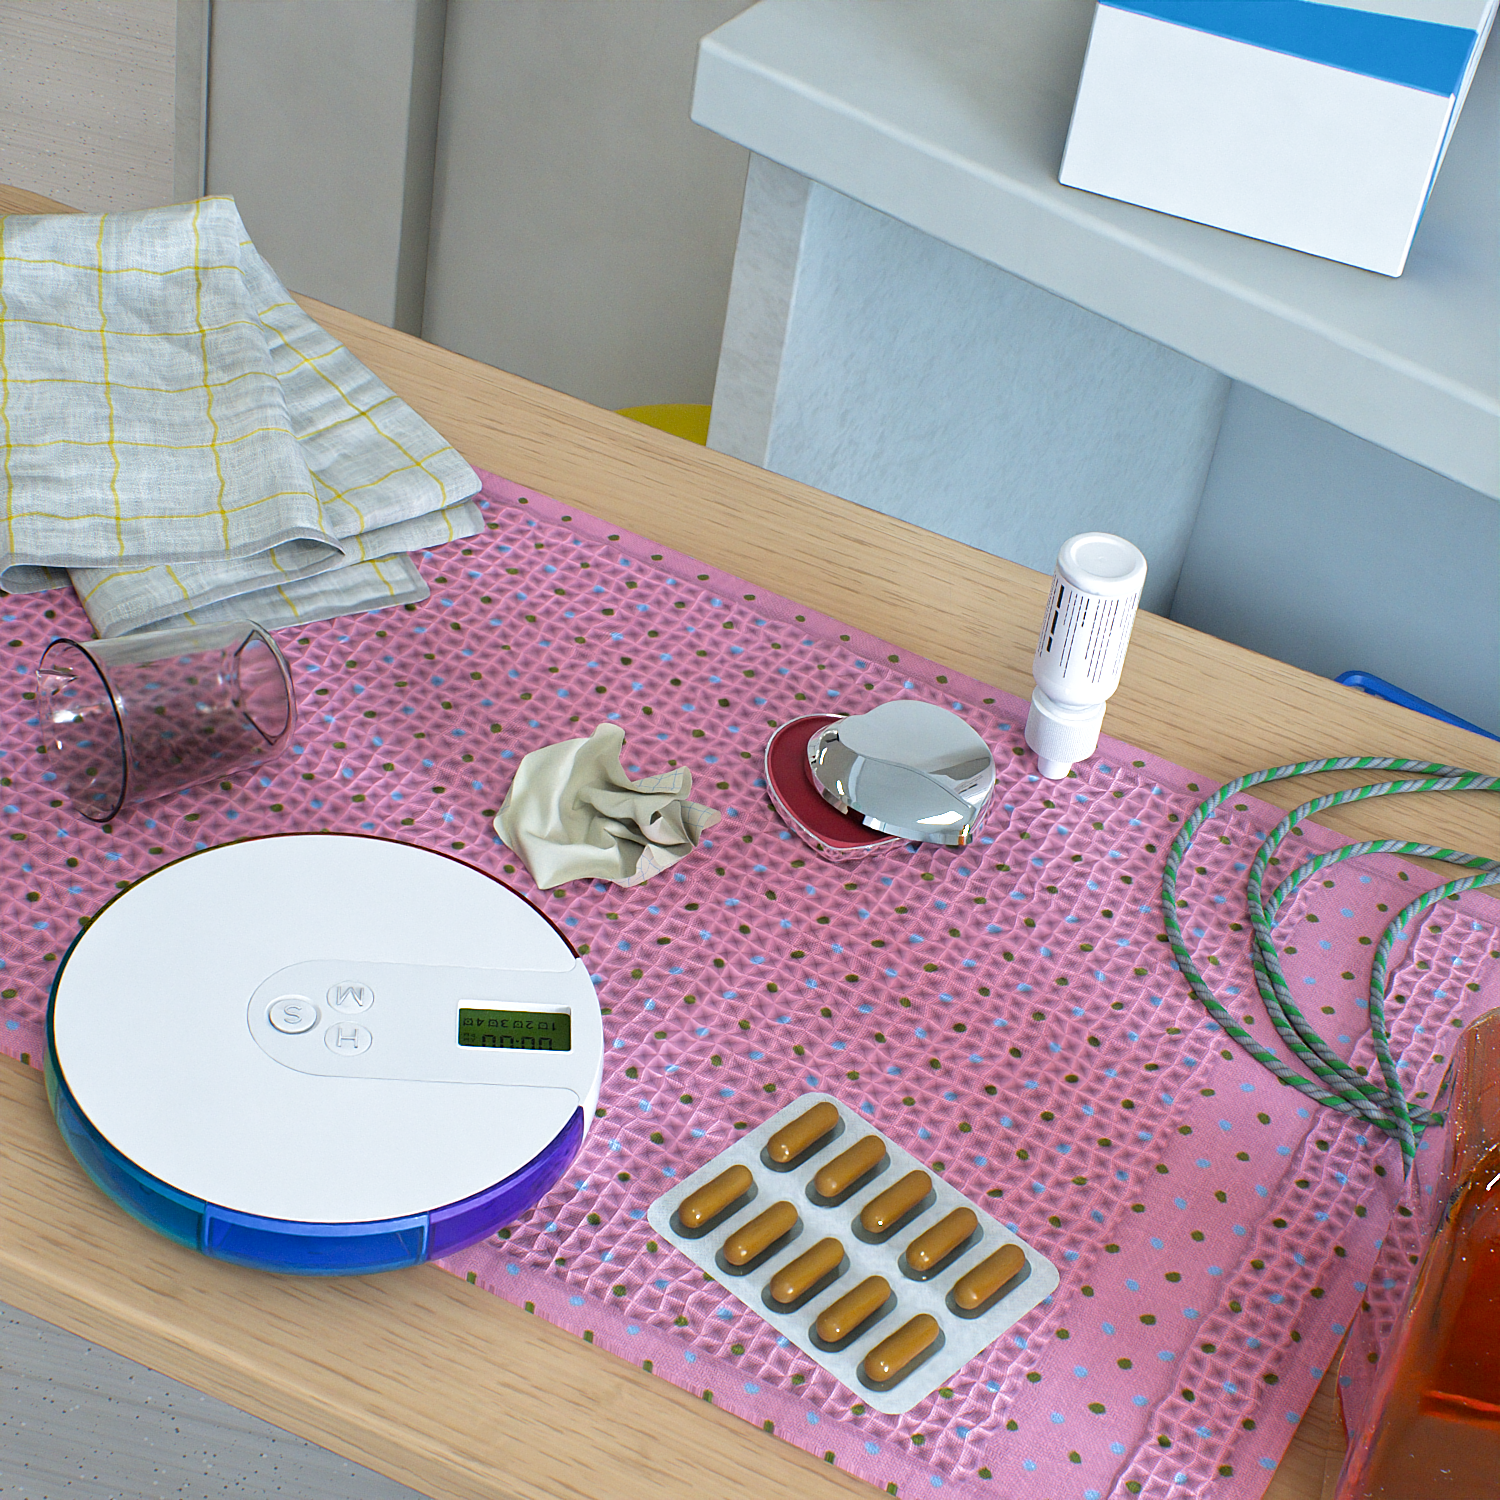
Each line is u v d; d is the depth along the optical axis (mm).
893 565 1099
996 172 1200
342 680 1017
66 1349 1890
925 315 1461
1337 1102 935
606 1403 835
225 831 962
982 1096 924
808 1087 918
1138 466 1796
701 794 1000
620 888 966
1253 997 966
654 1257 867
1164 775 1034
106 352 1092
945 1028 941
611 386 2132
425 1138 854
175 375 1088
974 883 987
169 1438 1855
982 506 1627
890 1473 827
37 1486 1823
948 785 988
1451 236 1205
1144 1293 879
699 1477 822
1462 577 1847
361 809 976
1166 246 1177
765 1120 907
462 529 1074
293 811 972
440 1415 826
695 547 1092
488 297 2155
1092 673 988
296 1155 844
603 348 2121
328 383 1106
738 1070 919
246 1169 839
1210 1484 837
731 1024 931
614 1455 824
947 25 1272
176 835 959
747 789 1004
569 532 1085
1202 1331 873
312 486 1046
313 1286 850
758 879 976
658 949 949
